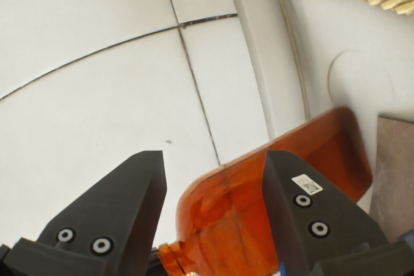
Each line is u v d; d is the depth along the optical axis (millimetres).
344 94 178
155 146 194
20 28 125
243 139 228
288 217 72
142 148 190
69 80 154
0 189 140
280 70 210
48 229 61
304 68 212
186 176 212
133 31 167
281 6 194
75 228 64
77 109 162
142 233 76
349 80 166
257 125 232
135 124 184
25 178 151
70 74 154
